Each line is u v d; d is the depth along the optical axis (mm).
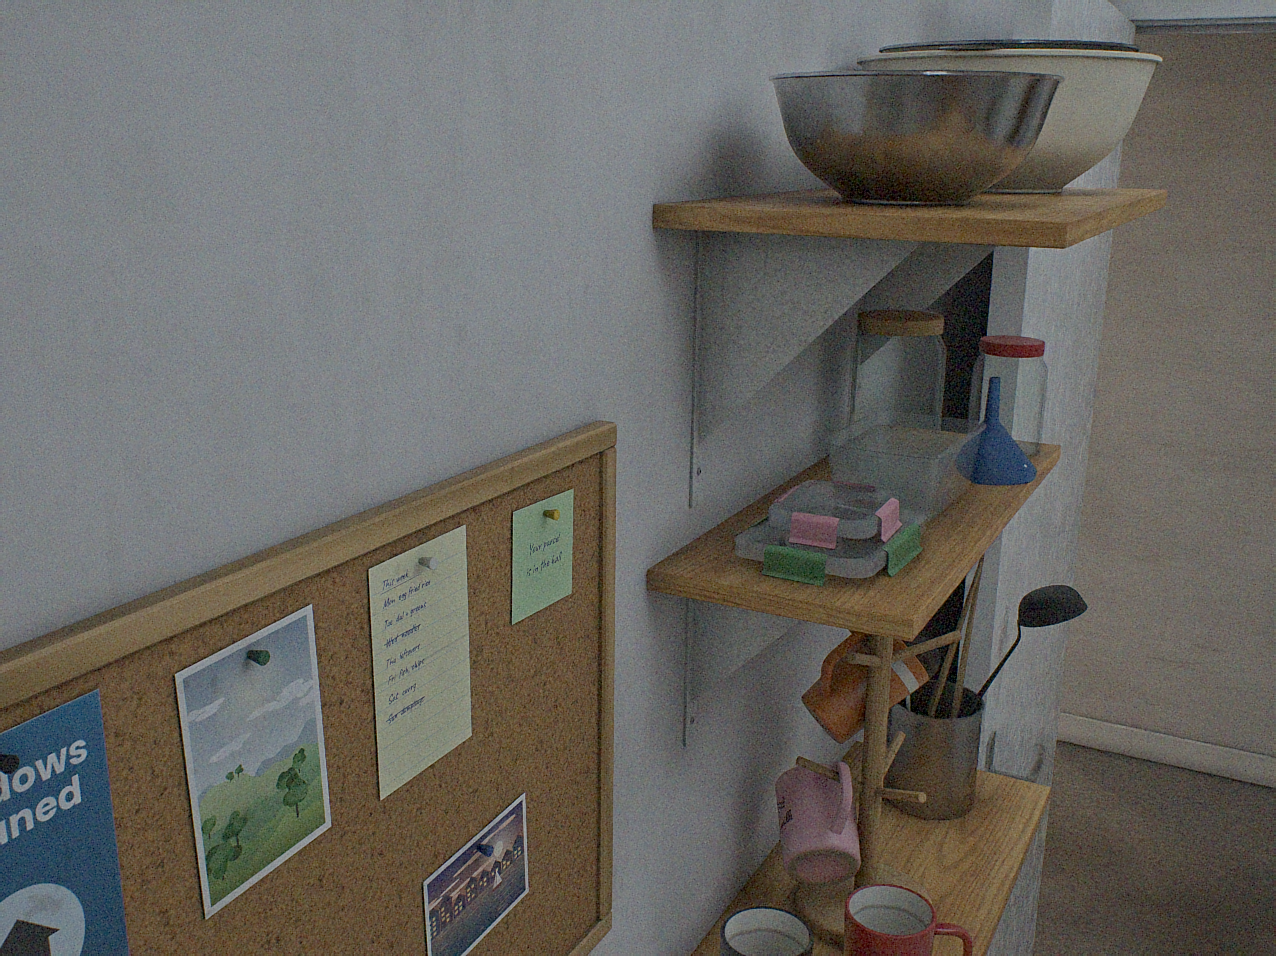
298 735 644
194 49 542
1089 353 2227
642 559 1006
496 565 793
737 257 1011
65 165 493
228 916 617
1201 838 3408
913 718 1448
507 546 801
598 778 962
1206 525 3610
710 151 1017
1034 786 1545
